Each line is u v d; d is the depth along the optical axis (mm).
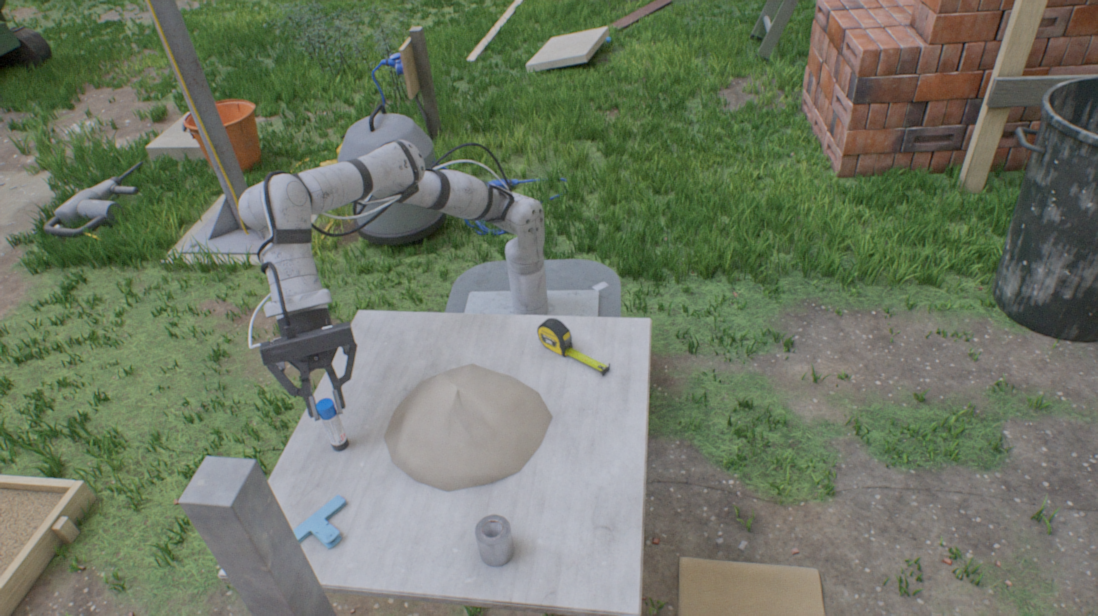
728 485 1762
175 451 1976
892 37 2597
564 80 3815
